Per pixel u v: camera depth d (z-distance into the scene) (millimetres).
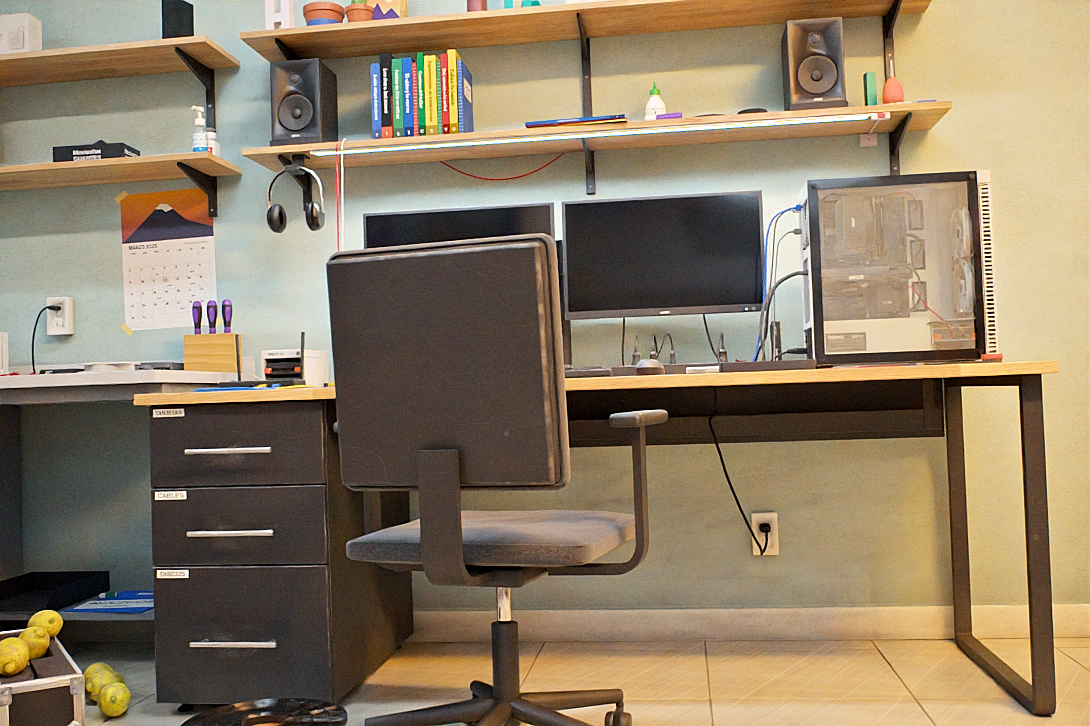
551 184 3056
